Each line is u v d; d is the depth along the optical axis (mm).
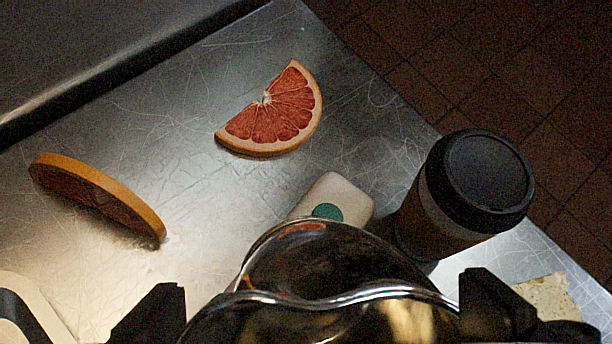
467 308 148
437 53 1683
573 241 1477
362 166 419
